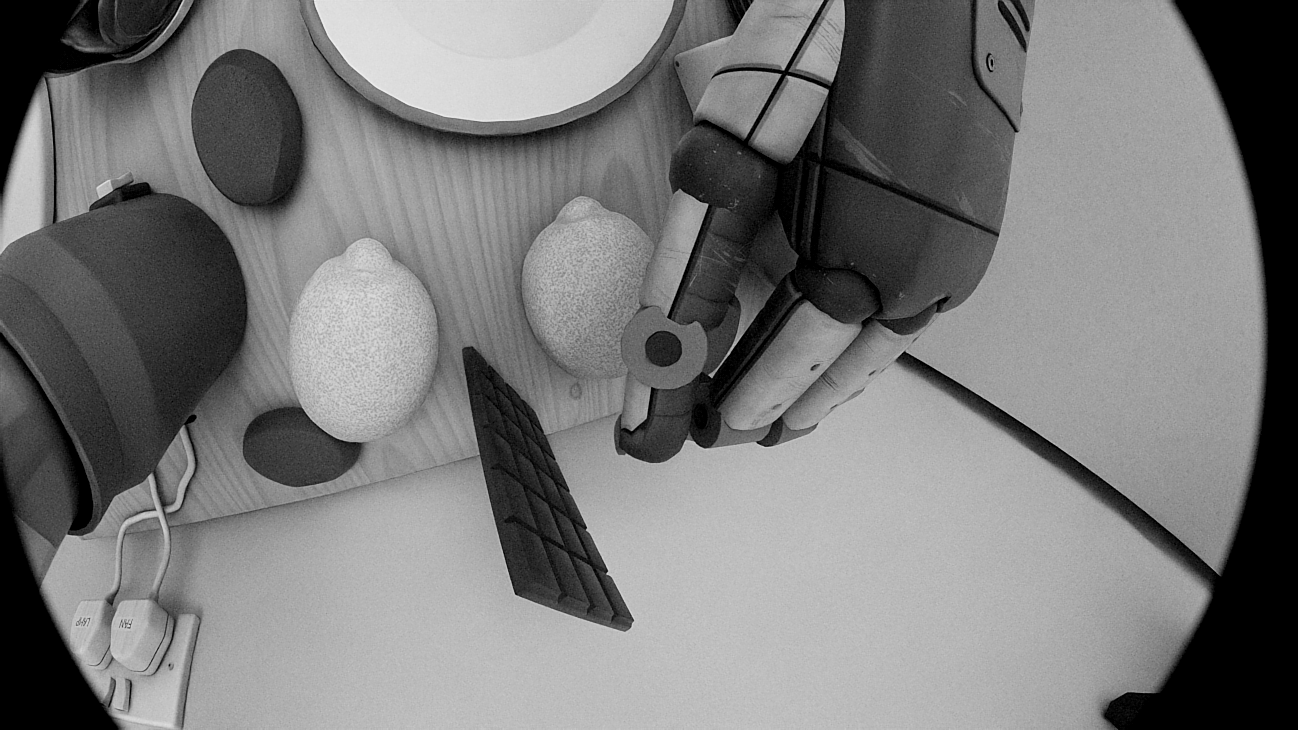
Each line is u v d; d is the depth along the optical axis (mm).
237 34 100
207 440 168
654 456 83
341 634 155
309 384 134
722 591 188
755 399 77
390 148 164
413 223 185
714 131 62
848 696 124
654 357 75
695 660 155
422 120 151
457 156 180
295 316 131
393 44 134
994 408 278
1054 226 180
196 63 94
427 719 123
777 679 140
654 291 73
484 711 131
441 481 267
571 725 128
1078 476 186
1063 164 159
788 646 154
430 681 141
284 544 201
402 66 140
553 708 135
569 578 120
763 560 202
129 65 70
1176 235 91
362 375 138
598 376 202
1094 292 159
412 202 180
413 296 155
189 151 112
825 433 288
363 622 164
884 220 50
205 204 127
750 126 57
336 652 144
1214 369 71
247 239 146
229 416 172
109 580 113
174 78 90
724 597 185
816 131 54
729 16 199
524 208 207
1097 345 162
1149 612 72
